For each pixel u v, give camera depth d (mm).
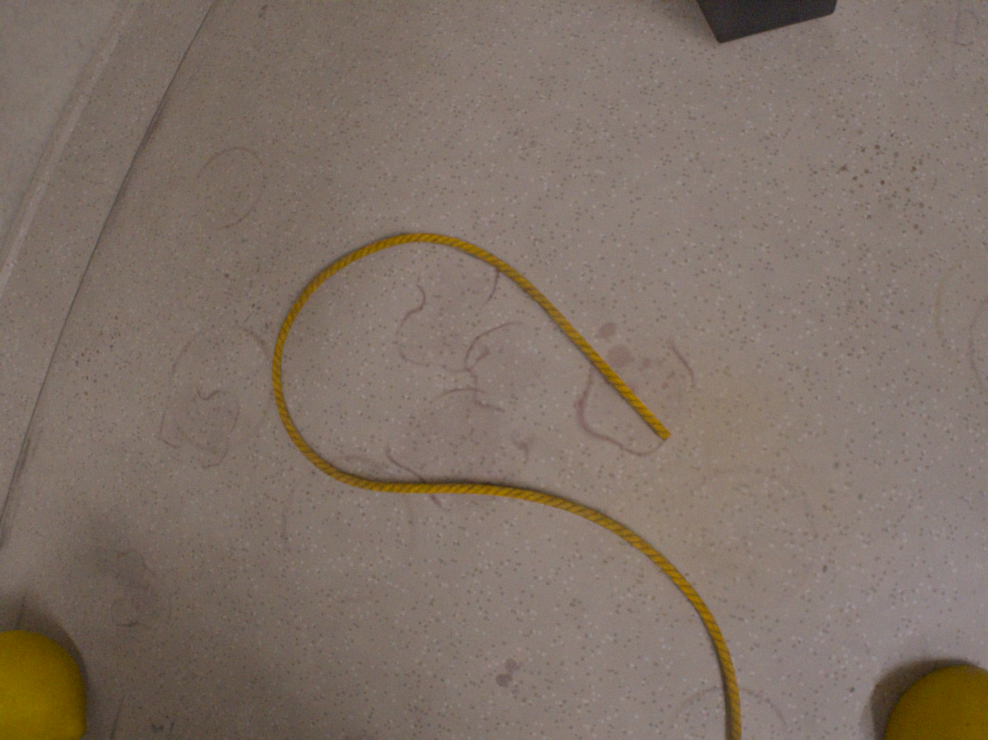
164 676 265
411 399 259
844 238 227
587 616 227
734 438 225
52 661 253
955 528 199
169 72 320
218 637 262
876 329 219
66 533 292
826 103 237
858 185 229
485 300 258
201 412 283
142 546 279
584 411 241
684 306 238
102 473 292
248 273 290
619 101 259
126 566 280
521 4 280
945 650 192
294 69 306
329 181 287
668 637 219
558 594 231
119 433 293
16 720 228
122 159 313
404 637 242
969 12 227
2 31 234
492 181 267
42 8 248
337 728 242
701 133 248
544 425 244
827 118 236
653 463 231
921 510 204
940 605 196
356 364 268
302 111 299
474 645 235
